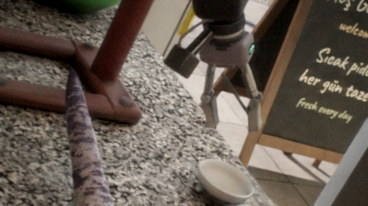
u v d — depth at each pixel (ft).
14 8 4.631
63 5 4.851
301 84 10.533
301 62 10.429
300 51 10.372
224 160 4.221
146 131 4.114
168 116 4.356
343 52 10.614
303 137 10.804
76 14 4.942
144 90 4.489
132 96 4.366
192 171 3.983
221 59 3.136
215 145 4.316
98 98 4.011
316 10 10.269
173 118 4.362
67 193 3.380
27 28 4.492
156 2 9.409
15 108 3.751
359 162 8.328
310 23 10.297
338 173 8.564
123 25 4.075
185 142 4.198
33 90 3.798
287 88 10.475
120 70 4.219
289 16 10.838
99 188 3.136
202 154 4.171
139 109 4.096
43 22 4.645
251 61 11.251
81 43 4.429
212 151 4.246
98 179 3.159
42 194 3.299
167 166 3.918
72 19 4.855
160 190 3.713
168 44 9.789
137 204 3.539
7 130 3.572
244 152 10.514
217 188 3.737
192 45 2.979
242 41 3.097
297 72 10.454
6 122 3.621
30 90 3.786
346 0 10.384
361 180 8.498
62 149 3.639
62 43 4.343
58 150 3.618
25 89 3.773
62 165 3.535
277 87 10.388
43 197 3.286
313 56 10.466
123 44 4.116
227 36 3.072
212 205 3.803
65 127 3.805
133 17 4.057
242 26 3.075
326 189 8.662
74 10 4.884
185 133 4.280
